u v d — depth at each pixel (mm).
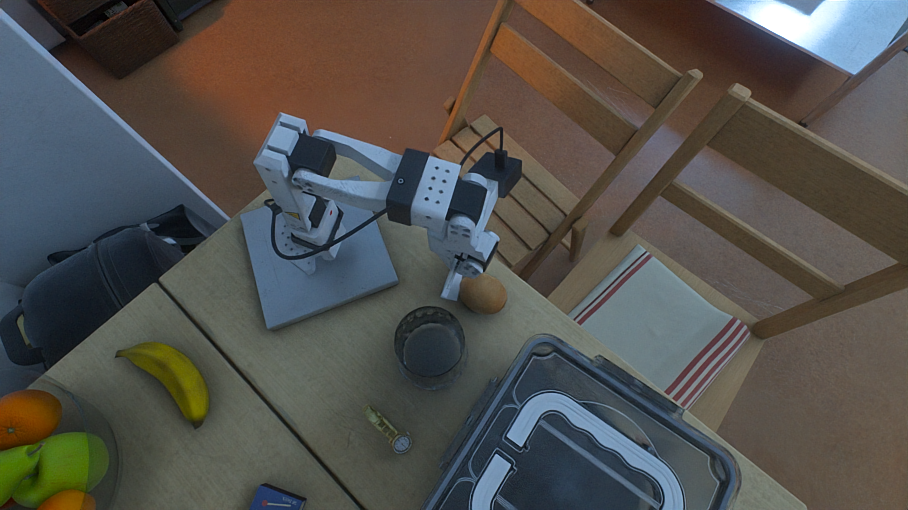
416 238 598
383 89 1649
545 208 940
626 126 725
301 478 483
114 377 527
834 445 1162
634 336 825
